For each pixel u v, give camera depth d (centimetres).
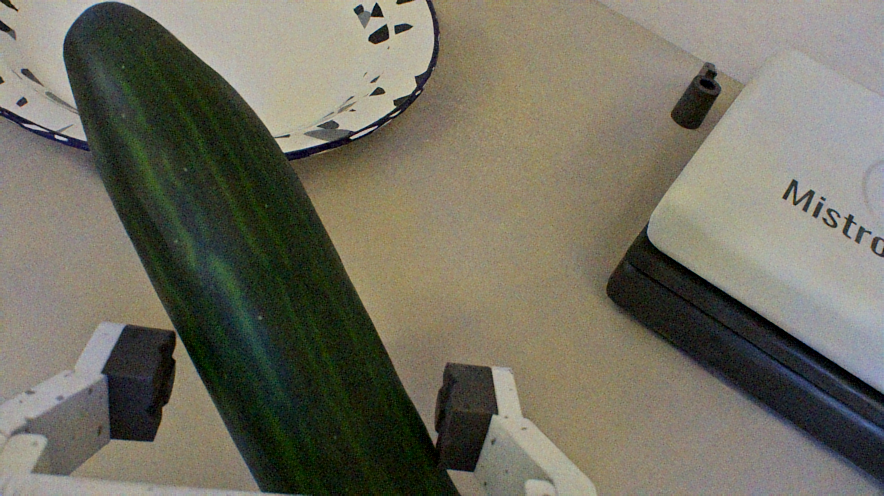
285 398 14.1
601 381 29.9
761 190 27.3
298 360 14.2
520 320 30.9
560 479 13.5
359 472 14.4
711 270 27.1
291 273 14.6
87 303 26.8
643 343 31.7
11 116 28.1
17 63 32.4
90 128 15.0
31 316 26.0
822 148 30.1
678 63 47.1
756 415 30.7
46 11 36.1
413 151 36.0
